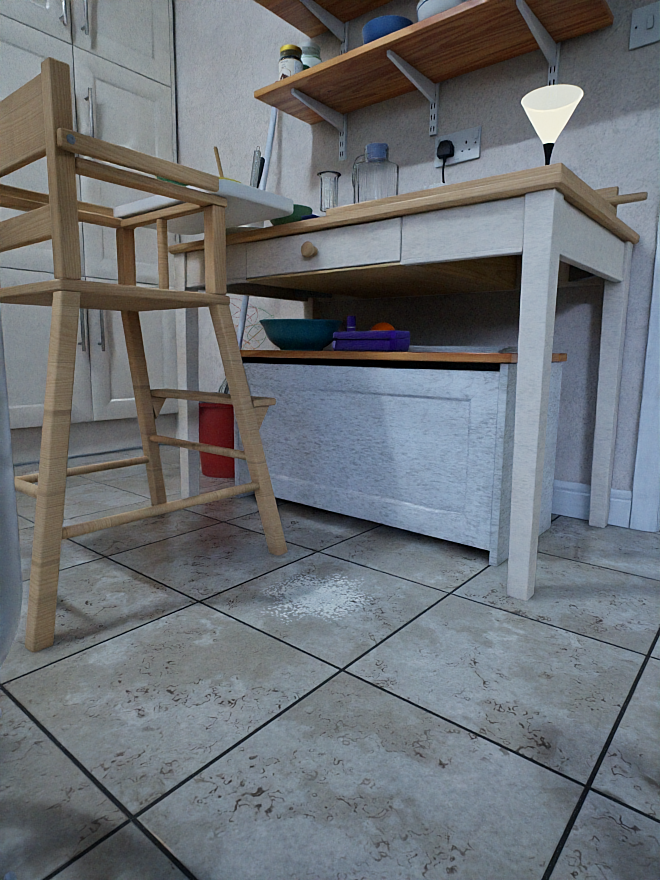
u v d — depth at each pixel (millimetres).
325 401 1429
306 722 674
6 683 745
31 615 832
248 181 2198
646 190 1340
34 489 877
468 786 577
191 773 591
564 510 1535
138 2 2233
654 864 491
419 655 824
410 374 1251
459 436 1196
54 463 847
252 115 2145
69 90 839
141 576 1099
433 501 1256
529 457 973
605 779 588
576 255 1044
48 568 839
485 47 1437
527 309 947
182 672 775
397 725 670
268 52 2058
